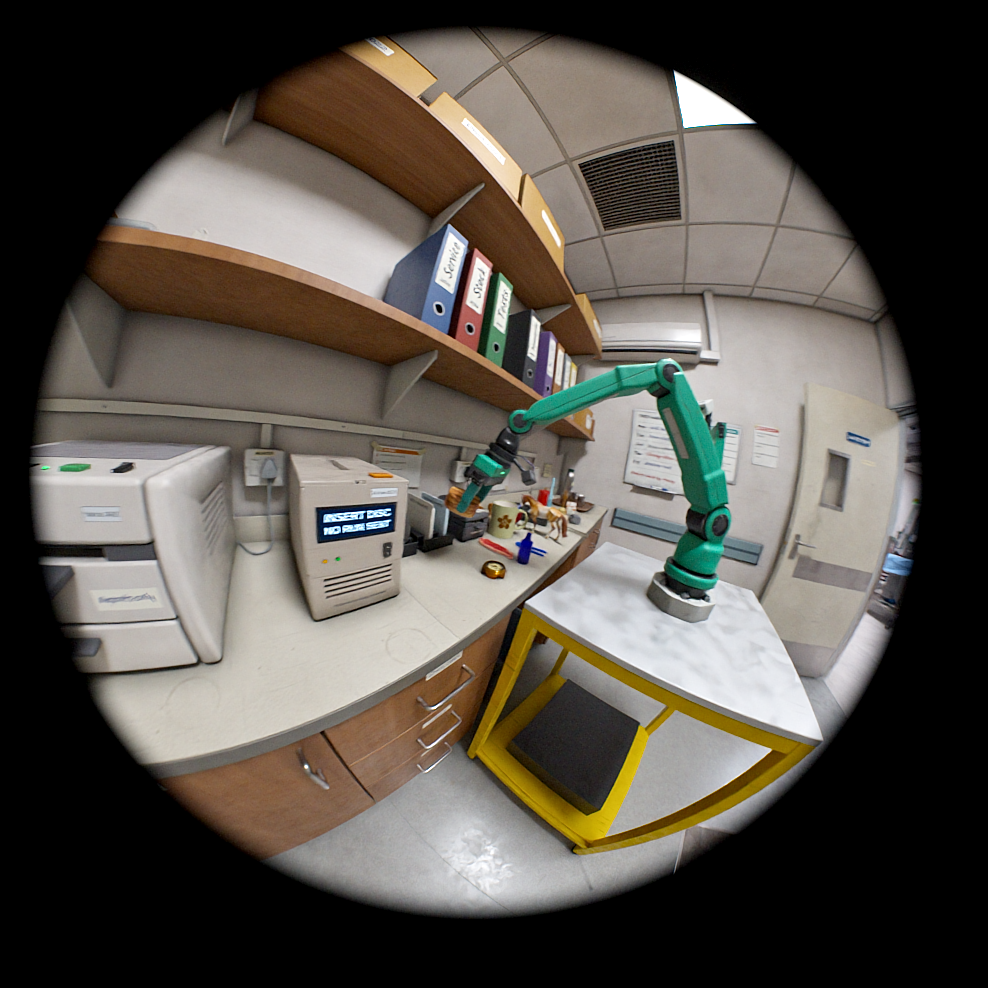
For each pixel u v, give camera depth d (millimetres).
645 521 1452
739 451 979
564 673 952
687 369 1213
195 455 193
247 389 345
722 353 1001
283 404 420
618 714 505
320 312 292
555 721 519
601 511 1468
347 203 333
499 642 487
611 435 1666
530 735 469
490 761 419
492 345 561
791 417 674
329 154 206
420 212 498
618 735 415
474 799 313
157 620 71
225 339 274
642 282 1207
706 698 129
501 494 1226
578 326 1144
